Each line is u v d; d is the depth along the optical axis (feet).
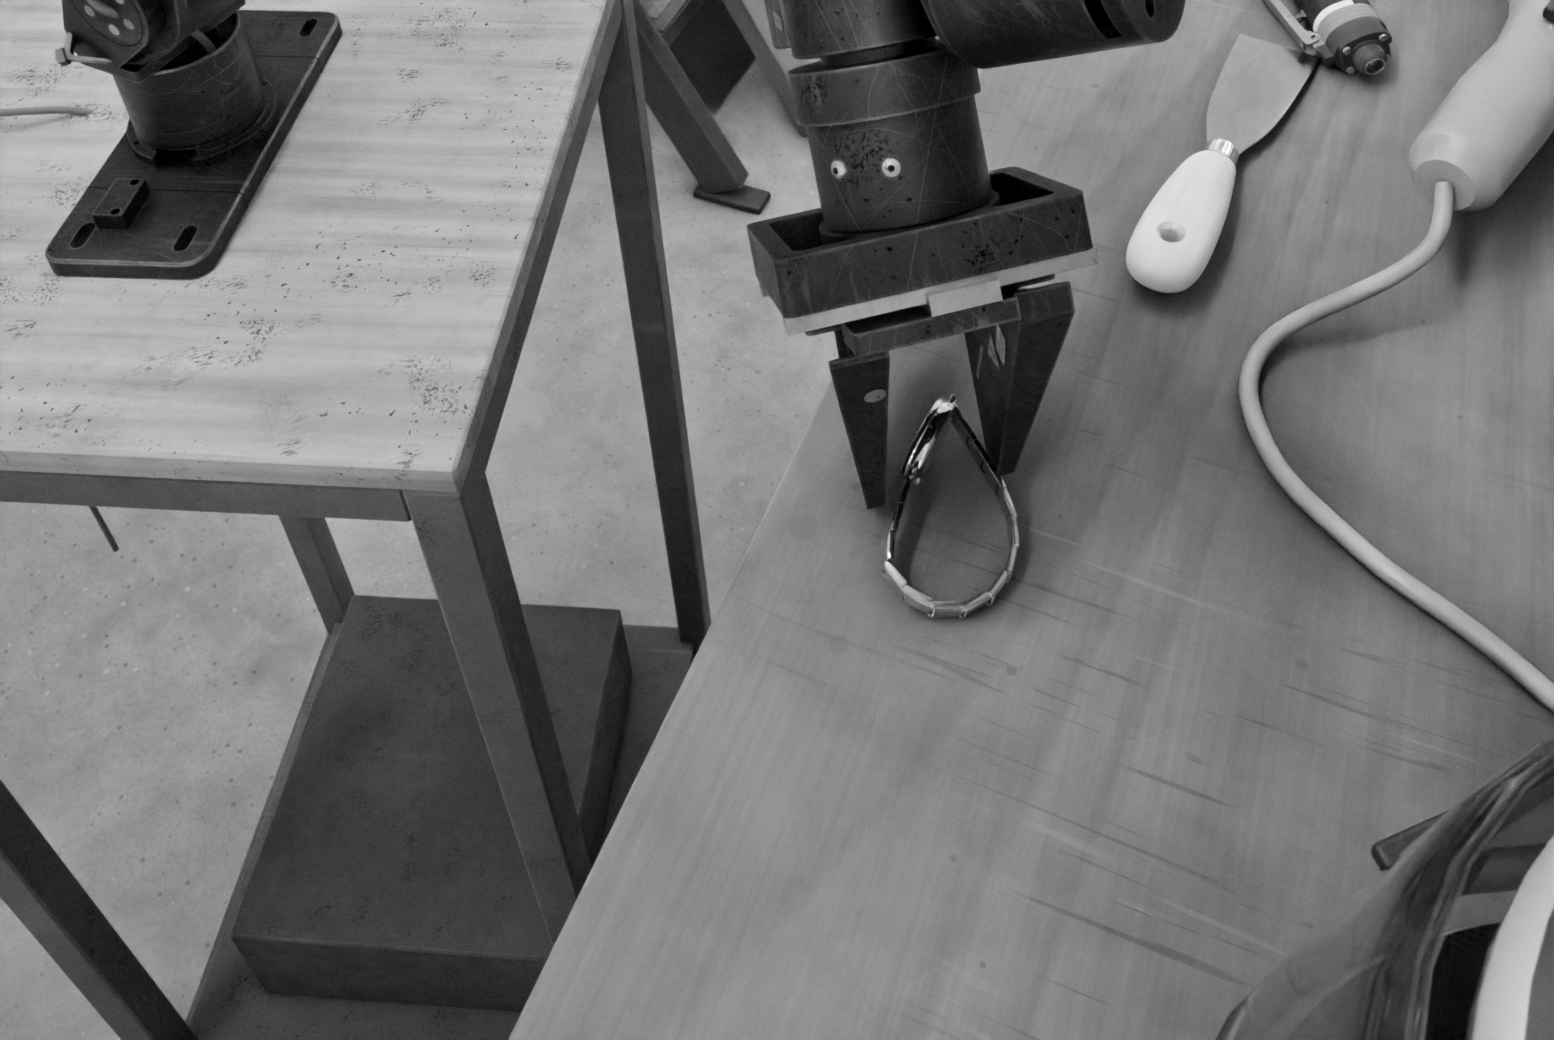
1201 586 1.557
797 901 1.314
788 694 1.472
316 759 3.532
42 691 4.540
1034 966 1.266
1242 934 1.282
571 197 6.314
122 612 4.754
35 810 4.243
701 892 1.323
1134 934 1.285
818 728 1.443
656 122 6.711
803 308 1.391
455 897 3.269
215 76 2.150
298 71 2.388
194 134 2.177
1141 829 1.357
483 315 1.982
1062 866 1.332
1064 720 1.443
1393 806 1.367
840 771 1.408
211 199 2.141
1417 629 1.510
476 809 3.425
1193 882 1.318
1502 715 1.434
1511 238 1.964
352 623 3.823
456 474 1.790
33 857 2.684
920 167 1.424
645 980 1.266
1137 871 1.327
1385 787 1.381
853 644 1.514
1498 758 1.401
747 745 1.431
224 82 2.168
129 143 2.220
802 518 1.639
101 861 4.122
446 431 1.825
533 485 5.111
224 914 3.999
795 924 1.299
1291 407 1.746
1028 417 1.565
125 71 2.054
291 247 2.100
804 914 1.305
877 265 1.403
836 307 1.396
